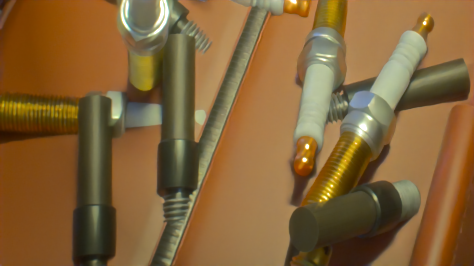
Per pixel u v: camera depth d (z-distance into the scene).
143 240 0.312
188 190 0.319
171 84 0.325
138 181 0.321
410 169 0.329
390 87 0.326
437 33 0.354
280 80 0.340
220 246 0.311
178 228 0.313
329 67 0.332
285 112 0.334
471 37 0.356
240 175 0.323
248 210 0.317
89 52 0.346
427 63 0.348
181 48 0.328
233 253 0.310
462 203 0.275
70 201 0.318
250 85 0.339
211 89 0.338
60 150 0.327
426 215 0.273
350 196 0.298
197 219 0.316
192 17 0.351
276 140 0.329
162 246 0.311
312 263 0.290
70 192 0.320
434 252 0.266
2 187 0.323
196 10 0.353
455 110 0.288
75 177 0.322
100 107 0.318
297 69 0.336
